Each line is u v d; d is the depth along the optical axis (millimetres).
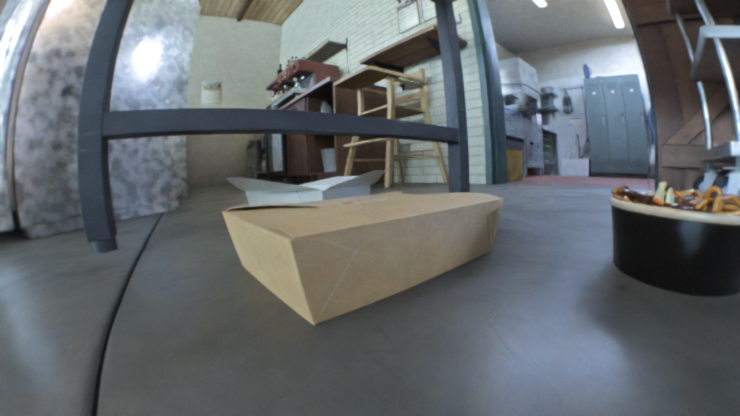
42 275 163
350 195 440
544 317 137
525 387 84
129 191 581
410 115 1820
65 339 86
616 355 88
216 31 3233
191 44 719
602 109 3260
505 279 200
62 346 79
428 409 80
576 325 122
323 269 140
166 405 68
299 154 2366
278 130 414
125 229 443
